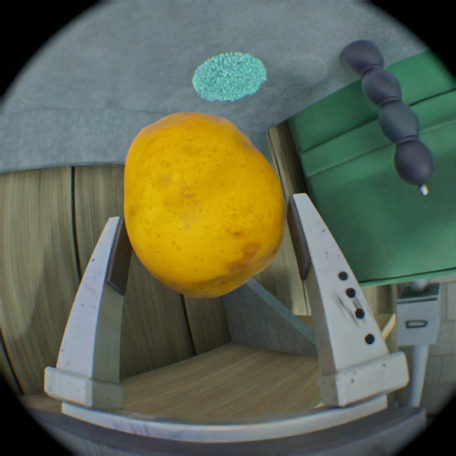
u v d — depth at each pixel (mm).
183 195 77
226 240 82
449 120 254
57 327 242
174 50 234
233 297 388
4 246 210
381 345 59
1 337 183
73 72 204
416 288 716
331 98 453
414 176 230
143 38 197
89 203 303
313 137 511
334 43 242
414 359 697
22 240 231
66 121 267
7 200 219
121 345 294
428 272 341
